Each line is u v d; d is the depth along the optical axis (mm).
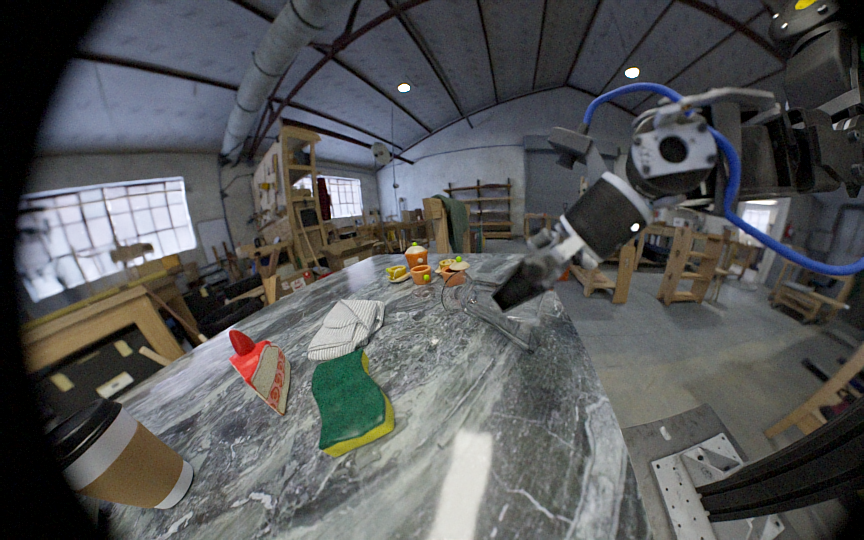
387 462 72
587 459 64
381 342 210
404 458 78
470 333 230
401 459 76
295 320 240
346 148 3486
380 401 106
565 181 4345
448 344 210
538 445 85
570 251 96
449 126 4451
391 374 160
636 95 1998
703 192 1984
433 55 1421
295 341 185
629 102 2383
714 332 568
